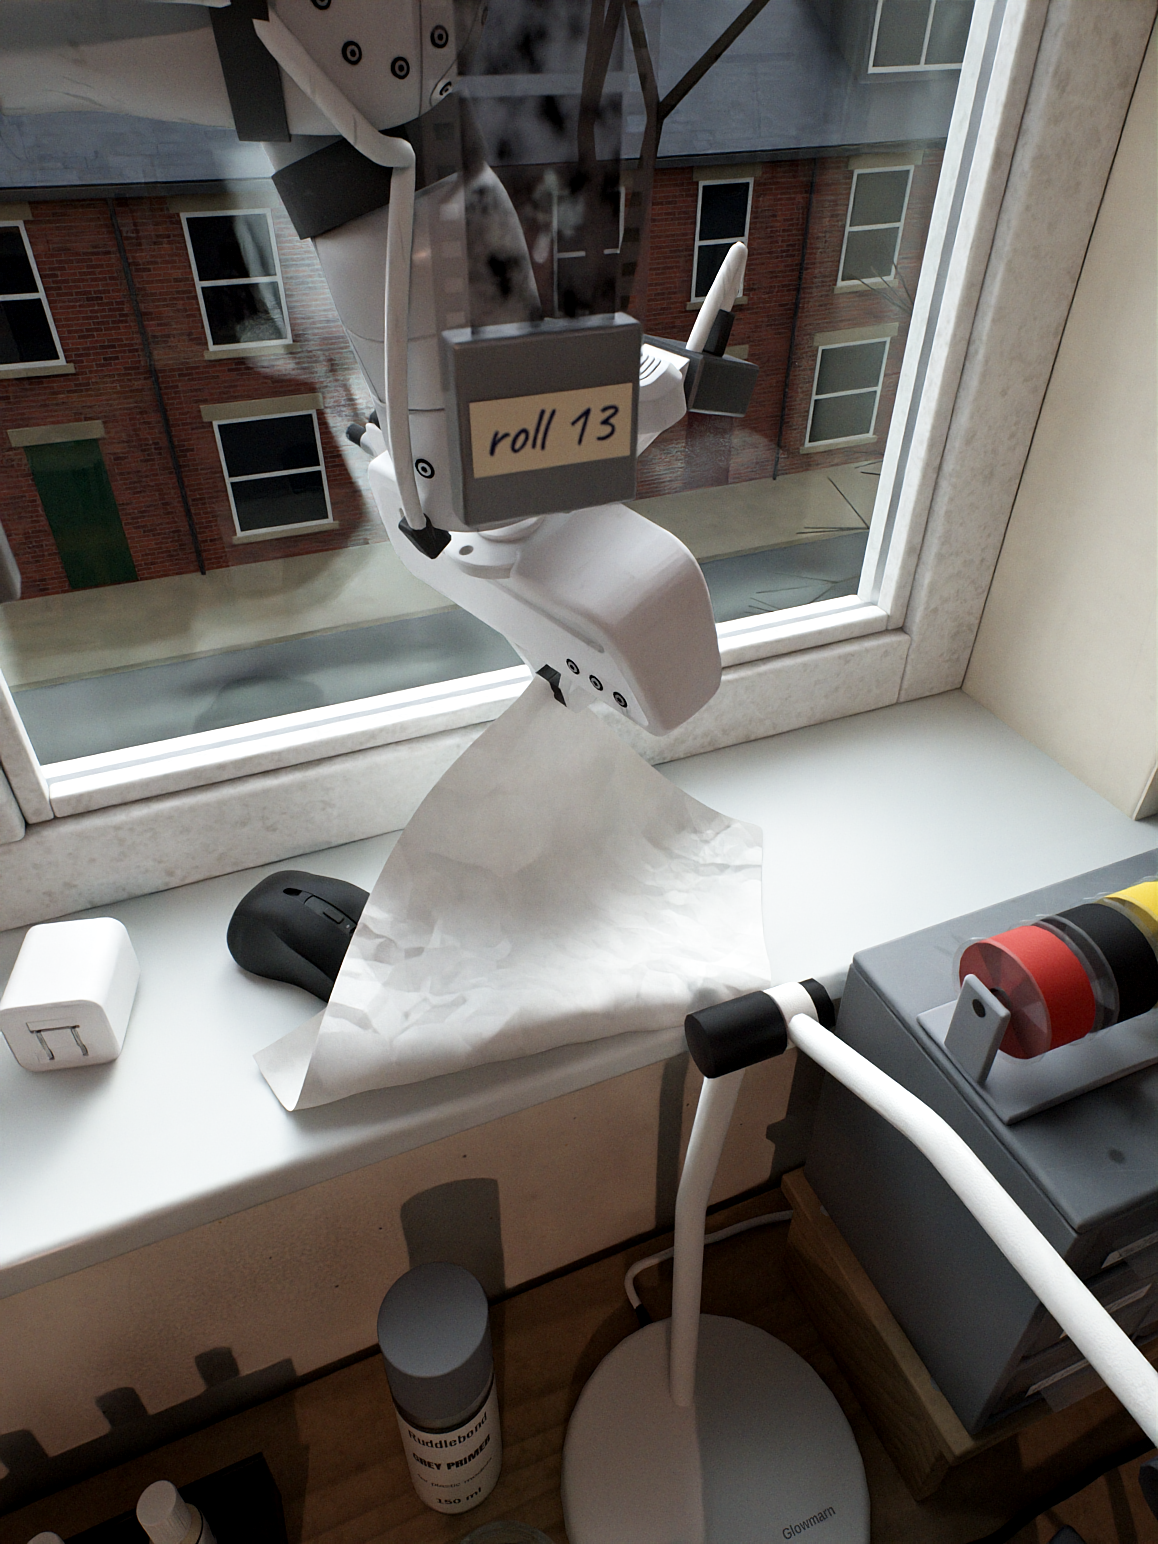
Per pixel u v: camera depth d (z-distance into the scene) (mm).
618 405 170
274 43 252
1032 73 525
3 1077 491
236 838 587
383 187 314
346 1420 611
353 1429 607
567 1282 673
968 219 565
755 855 612
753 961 528
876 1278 567
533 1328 651
